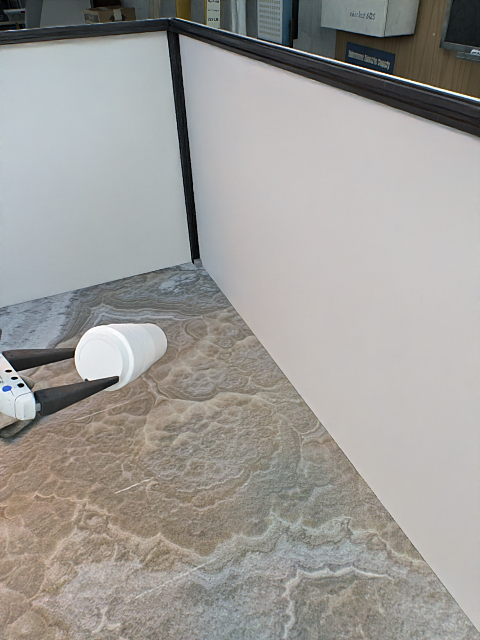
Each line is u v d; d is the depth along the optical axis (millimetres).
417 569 679
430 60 1451
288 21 1711
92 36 975
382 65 1639
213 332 1119
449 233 480
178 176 1227
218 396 956
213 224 1167
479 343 483
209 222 1192
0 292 1203
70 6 4961
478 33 1268
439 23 1386
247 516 751
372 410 711
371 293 633
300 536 723
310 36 2043
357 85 524
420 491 652
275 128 752
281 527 735
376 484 761
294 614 638
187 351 1068
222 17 2778
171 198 1251
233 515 753
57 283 1250
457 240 473
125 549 715
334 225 671
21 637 626
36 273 1214
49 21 4944
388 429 684
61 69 1001
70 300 1241
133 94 1082
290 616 636
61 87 1019
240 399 948
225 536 726
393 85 469
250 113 819
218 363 1033
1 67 959
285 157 748
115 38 1010
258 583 671
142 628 630
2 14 8242
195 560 699
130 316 1178
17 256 1172
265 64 727
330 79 558
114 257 1276
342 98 579
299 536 723
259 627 627
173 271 1340
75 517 758
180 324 1147
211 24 2114
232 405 936
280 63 648
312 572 680
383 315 621
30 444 875
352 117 571
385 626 623
